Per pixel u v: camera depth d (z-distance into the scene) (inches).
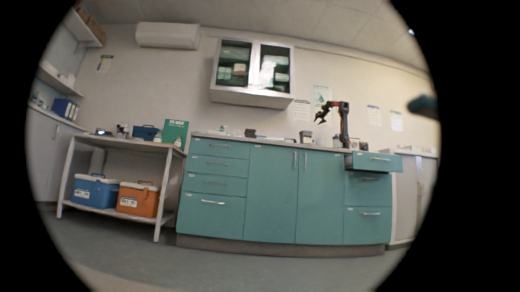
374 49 94.48
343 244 51.45
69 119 74.11
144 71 88.55
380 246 53.61
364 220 53.32
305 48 95.05
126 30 94.77
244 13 86.14
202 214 52.51
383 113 87.86
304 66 92.36
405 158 65.10
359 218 53.45
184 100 85.43
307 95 88.33
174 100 85.26
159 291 28.46
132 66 89.09
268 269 42.96
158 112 83.57
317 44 96.36
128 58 90.22
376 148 83.10
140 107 83.87
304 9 79.28
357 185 55.96
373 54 97.02
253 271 41.29
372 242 51.63
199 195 53.77
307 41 96.54
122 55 90.61
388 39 84.76
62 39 72.32
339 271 42.23
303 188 55.27
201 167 55.76
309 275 40.28
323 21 83.90
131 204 56.56
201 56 91.57
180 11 87.78
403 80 93.91
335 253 53.07
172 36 85.83
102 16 90.59
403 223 58.95
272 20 88.01
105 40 92.90
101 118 81.95
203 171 55.49
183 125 78.05
